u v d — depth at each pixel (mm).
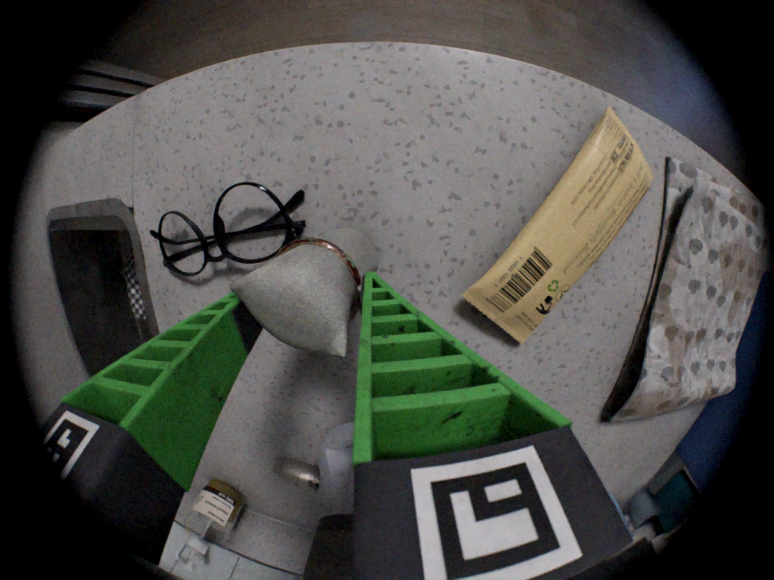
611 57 682
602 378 181
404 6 739
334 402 209
